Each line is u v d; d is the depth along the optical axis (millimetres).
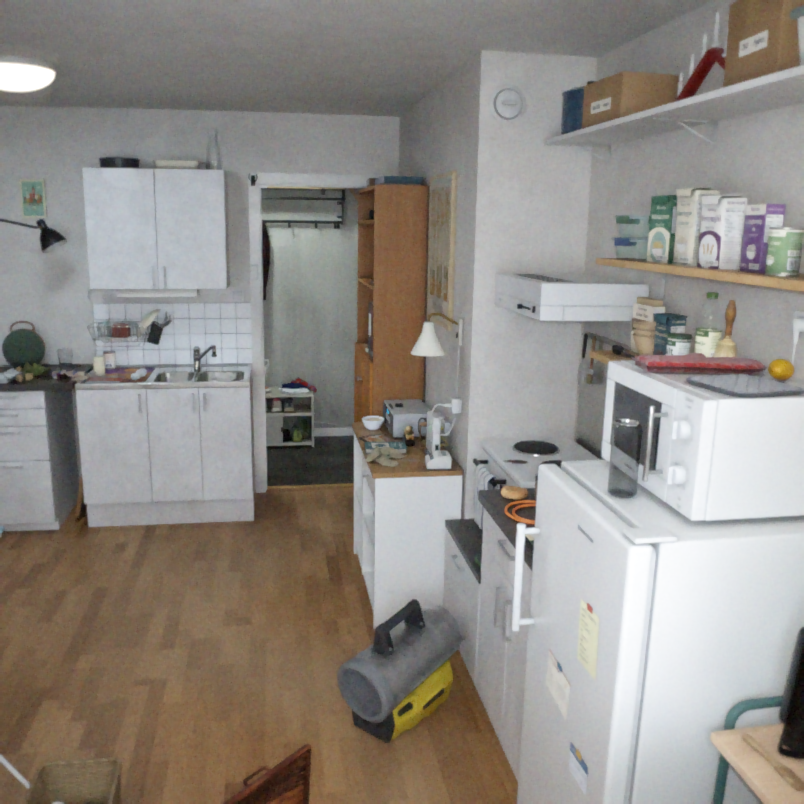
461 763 2673
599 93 2583
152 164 4794
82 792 2407
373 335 4191
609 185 3037
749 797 1692
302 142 4909
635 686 1573
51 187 4728
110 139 4723
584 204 3238
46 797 2374
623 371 1884
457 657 3346
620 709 1580
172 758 2666
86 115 4670
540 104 3118
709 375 1788
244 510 4826
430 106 4018
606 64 3029
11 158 4654
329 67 3422
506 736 2549
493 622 2684
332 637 3494
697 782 1657
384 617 3548
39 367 4594
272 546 4473
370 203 4799
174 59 3272
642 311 2613
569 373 3394
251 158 4881
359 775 2605
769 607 1584
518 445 3232
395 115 4909
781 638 1607
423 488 3439
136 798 2469
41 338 4776
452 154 3560
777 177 2015
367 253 4864
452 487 3460
